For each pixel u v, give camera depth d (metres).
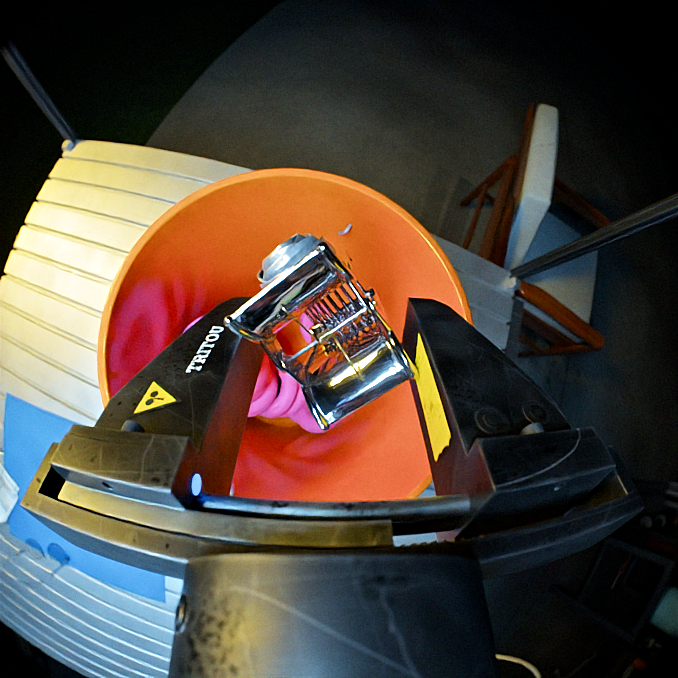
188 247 0.220
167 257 0.206
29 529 0.329
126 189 0.431
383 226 0.228
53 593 0.317
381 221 0.224
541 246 1.146
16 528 0.320
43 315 0.384
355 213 0.229
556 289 1.115
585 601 1.197
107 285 0.414
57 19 0.871
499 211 1.059
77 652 0.295
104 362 0.163
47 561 0.329
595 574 1.222
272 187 0.206
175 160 0.451
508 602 1.406
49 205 0.407
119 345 0.180
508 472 0.051
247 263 0.307
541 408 0.071
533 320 1.164
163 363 0.085
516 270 0.527
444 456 0.075
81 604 0.330
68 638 0.301
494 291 0.535
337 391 0.108
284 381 0.369
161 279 0.214
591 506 0.058
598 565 1.229
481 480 0.053
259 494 0.228
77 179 0.411
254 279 0.350
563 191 1.064
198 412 0.070
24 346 0.380
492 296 0.533
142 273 0.188
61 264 0.408
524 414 0.071
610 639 1.621
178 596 0.381
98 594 0.345
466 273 0.530
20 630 0.257
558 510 0.060
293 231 0.269
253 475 0.259
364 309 0.102
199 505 0.056
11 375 0.359
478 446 0.056
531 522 0.062
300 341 0.457
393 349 0.102
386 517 0.057
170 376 0.080
